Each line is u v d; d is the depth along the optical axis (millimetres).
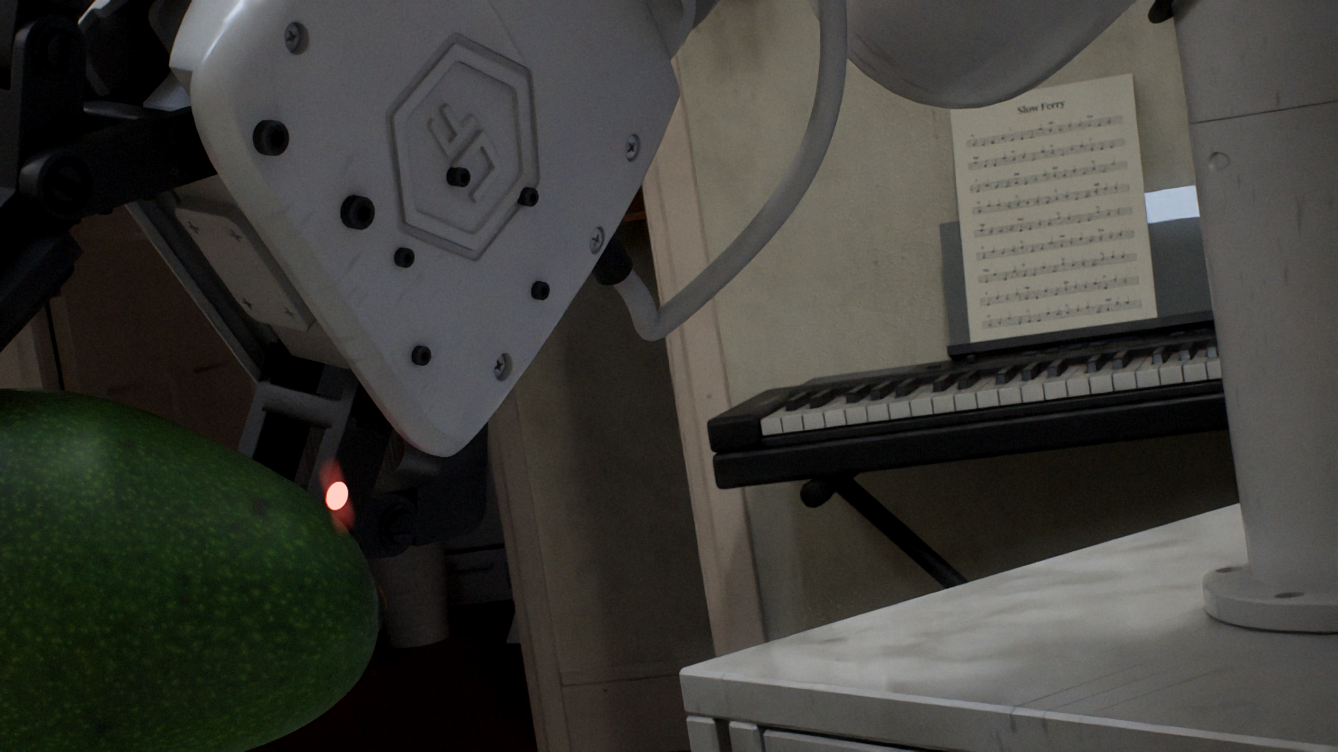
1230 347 781
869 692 767
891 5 576
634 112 497
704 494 3064
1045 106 2869
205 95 417
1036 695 726
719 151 3017
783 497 3049
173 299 5466
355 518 475
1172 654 753
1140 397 2543
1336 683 687
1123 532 2940
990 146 2879
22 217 414
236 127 419
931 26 573
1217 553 907
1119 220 2815
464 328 468
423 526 500
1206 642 762
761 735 819
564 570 4659
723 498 3052
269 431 484
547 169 478
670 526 4591
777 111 2991
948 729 738
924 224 2960
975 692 742
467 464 506
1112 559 927
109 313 5183
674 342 3053
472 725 5155
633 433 4588
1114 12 567
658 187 3030
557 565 4661
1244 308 769
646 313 545
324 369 505
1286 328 757
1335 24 738
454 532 507
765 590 3069
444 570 6256
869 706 767
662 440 4575
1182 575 875
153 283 5386
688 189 3016
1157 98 2869
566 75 477
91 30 449
